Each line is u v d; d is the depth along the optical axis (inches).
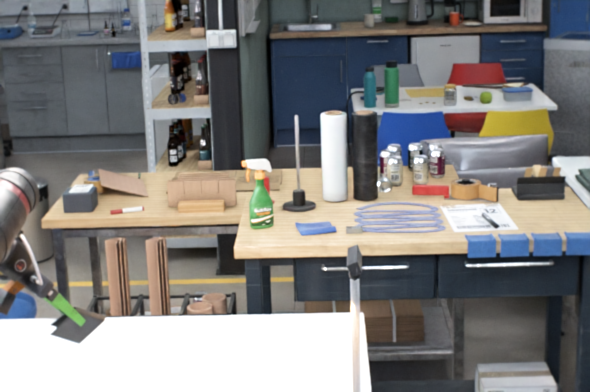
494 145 216.04
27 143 348.30
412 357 170.01
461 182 151.43
